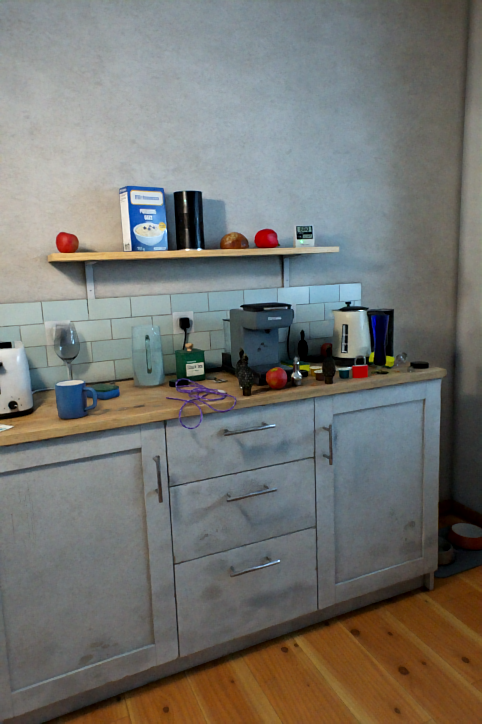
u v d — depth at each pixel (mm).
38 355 1792
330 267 2218
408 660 1710
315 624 1890
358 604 1960
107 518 1482
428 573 2055
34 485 1390
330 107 2113
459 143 2398
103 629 1524
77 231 1795
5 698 1432
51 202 1750
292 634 1844
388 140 2245
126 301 1886
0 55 1638
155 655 1595
